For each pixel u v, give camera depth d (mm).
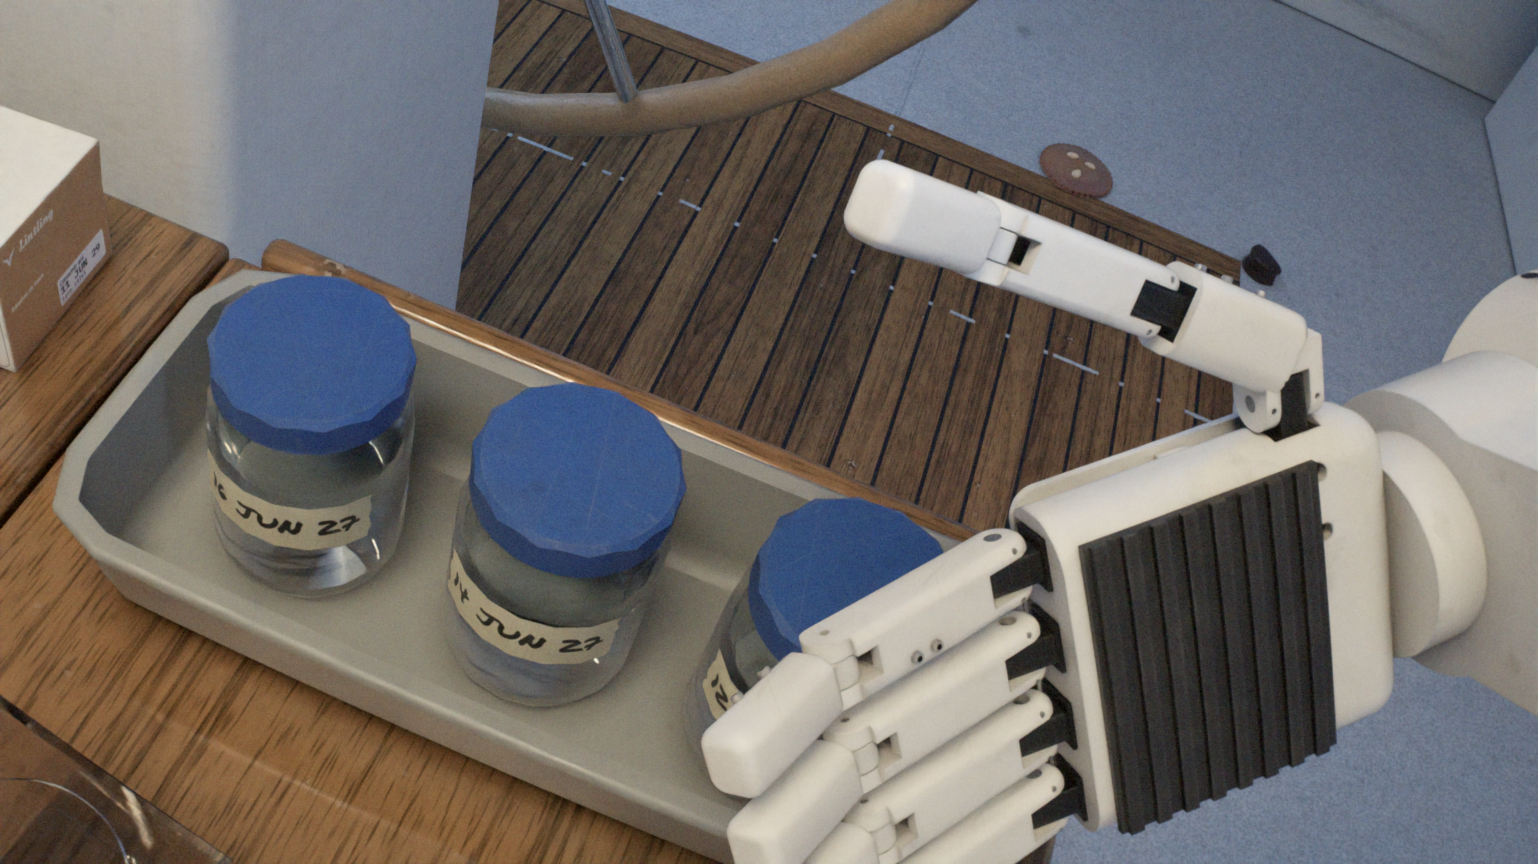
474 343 499
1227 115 2145
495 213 1655
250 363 378
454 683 429
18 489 446
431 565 456
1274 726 281
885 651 257
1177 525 266
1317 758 1349
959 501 1492
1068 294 248
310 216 661
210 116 530
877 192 218
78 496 393
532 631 387
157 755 395
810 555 372
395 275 835
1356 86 2319
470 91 827
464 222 937
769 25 2039
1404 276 1955
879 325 1652
